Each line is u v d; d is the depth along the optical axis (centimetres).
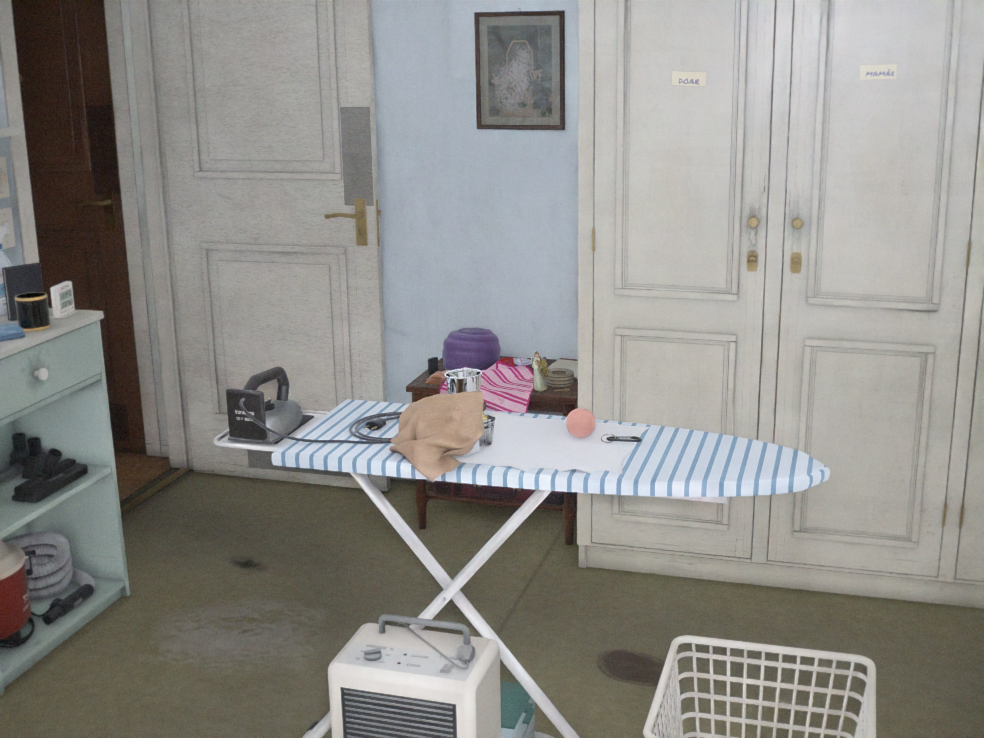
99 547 367.3
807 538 358.6
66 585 359.6
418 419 229.0
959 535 346.8
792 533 359.5
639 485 217.8
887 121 320.3
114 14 444.3
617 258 351.1
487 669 232.9
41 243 482.2
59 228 477.8
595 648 335.1
